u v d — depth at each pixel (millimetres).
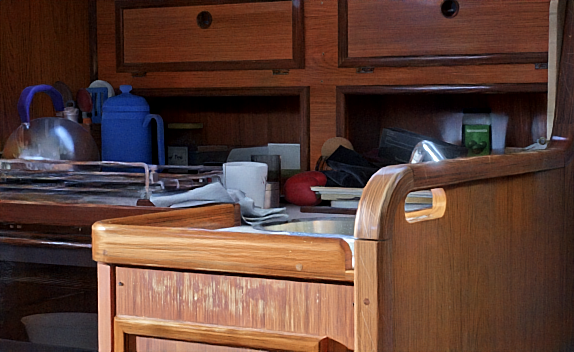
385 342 1664
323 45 2905
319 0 2904
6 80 3010
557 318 2236
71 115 2794
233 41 3018
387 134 2875
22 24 3050
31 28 3076
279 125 3290
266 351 1750
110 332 1911
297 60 2920
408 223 1739
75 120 2800
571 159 2240
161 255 1842
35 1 3086
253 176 2469
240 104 3358
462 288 1895
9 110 3021
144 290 1872
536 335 2153
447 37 2730
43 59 3113
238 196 2335
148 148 3097
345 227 2400
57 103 2771
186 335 1811
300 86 2929
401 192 1692
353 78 2870
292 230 2364
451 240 1858
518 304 2082
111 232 1888
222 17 3030
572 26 2297
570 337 2294
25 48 3061
